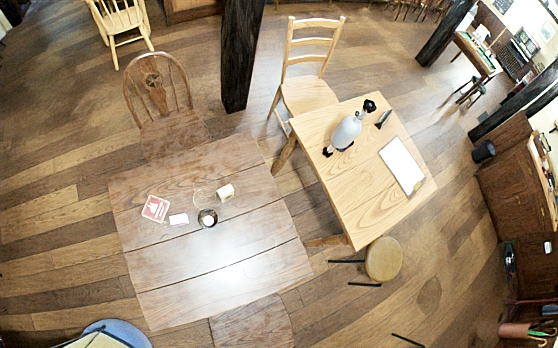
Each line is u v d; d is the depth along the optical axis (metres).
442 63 2.541
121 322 1.274
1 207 1.605
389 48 2.515
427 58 2.279
